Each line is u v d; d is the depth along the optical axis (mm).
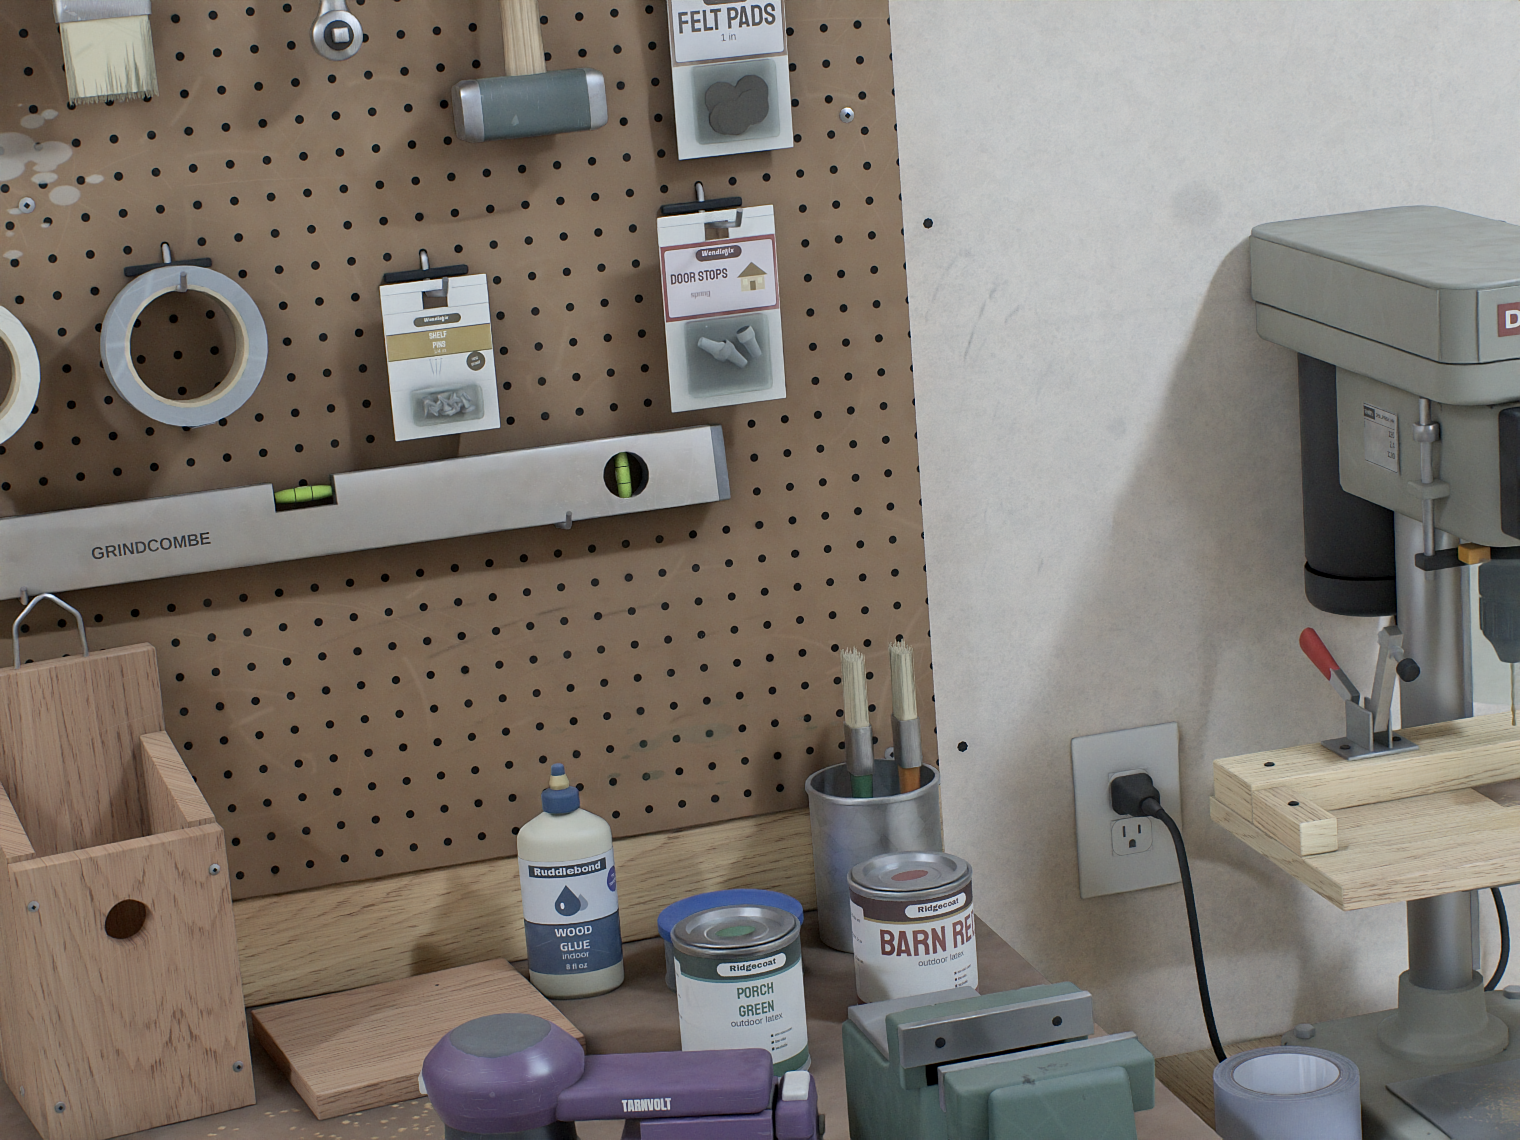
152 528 2376
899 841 2490
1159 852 2705
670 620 2523
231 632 2433
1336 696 2726
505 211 2423
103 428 2377
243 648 2438
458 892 2527
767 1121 2018
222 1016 2301
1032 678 2648
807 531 2538
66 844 2373
